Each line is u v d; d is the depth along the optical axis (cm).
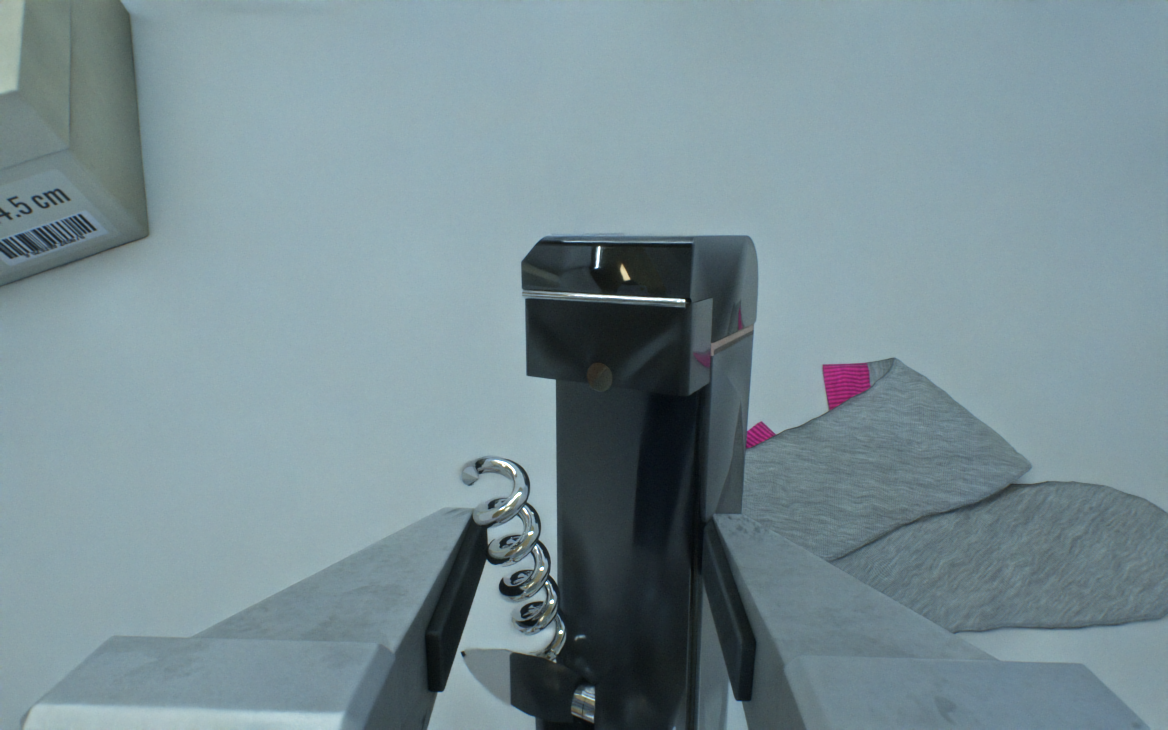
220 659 6.0
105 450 32.2
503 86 45.8
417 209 39.8
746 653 7.6
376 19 51.8
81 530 30.0
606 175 40.2
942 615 25.2
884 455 28.5
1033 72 42.4
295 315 36.0
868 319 33.1
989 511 27.2
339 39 50.6
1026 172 37.7
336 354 34.3
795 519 27.4
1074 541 26.3
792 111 42.1
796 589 8.1
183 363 34.7
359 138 43.9
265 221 40.2
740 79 44.3
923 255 35.0
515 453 30.5
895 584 25.9
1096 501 27.1
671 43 47.1
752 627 7.8
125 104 45.2
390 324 35.1
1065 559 26.0
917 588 25.8
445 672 8.0
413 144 43.1
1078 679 5.9
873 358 31.8
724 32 47.3
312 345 34.8
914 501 27.4
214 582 28.2
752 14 48.3
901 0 47.9
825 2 48.5
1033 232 35.3
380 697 5.8
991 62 43.3
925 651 6.7
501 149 42.2
